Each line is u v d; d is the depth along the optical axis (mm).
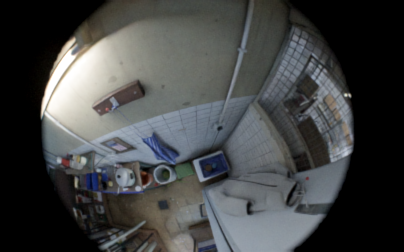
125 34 112
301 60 288
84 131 282
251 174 587
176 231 991
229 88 454
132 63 202
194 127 706
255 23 148
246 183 375
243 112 756
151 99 362
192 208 1299
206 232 915
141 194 1370
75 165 283
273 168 377
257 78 429
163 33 161
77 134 255
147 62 224
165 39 180
